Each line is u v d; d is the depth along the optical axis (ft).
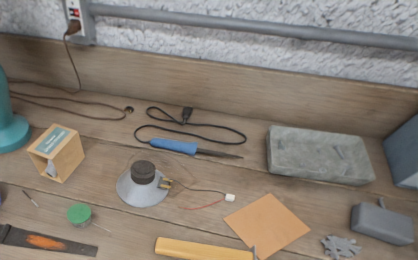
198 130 1.752
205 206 1.411
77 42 1.643
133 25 1.585
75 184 1.511
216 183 1.502
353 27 1.301
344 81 1.463
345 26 1.307
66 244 1.291
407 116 1.525
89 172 1.560
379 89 1.443
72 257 1.264
